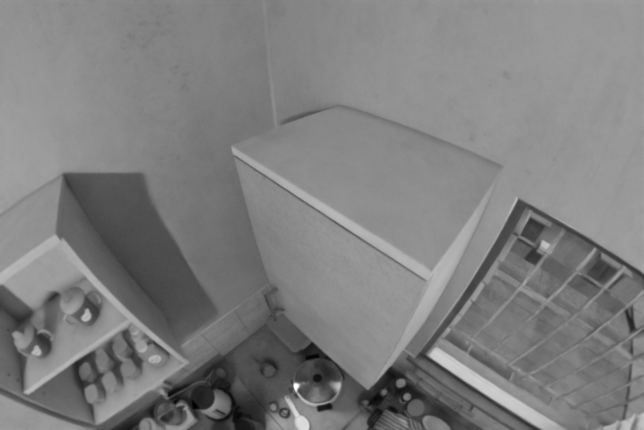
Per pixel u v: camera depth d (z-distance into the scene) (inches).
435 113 18.24
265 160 16.21
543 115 12.66
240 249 40.01
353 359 22.57
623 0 5.68
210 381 44.68
